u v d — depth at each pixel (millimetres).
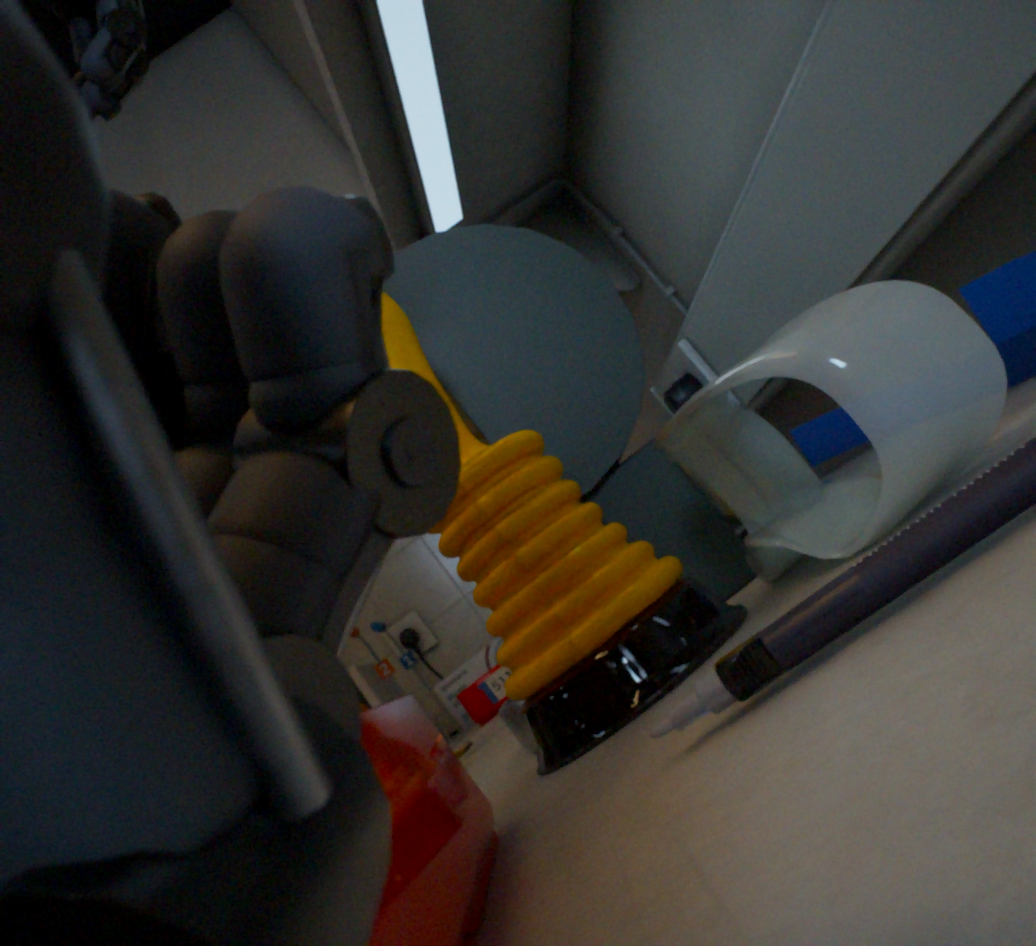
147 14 1898
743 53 533
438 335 458
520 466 347
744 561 437
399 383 62
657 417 1208
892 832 97
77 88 294
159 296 70
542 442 363
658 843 154
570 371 451
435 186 713
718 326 717
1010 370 380
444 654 1716
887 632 173
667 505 444
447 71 636
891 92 389
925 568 179
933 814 94
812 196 490
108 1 272
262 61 1986
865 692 149
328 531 56
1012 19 316
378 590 1744
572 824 218
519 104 738
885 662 156
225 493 59
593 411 447
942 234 486
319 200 59
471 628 1723
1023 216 429
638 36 621
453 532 343
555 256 463
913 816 97
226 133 1956
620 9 618
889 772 112
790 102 459
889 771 112
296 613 53
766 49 512
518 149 802
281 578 54
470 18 603
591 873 166
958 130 371
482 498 337
